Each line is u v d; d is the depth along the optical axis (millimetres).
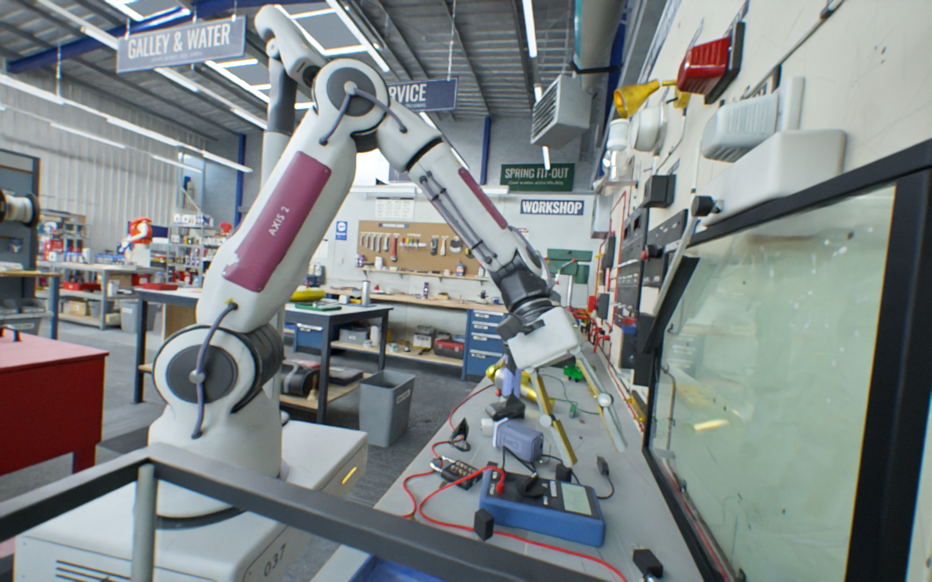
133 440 2052
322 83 415
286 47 551
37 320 3256
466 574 99
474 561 99
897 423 158
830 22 293
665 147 792
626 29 4429
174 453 140
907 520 158
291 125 607
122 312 4770
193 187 13720
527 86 7985
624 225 1205
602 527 422
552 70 7500
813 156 266
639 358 688
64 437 947
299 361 2768
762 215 283
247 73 9154
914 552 189
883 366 166
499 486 465
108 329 4797
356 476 588
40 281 5377
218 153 13365
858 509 172
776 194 274
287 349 4530
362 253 4913
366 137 451
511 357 793
